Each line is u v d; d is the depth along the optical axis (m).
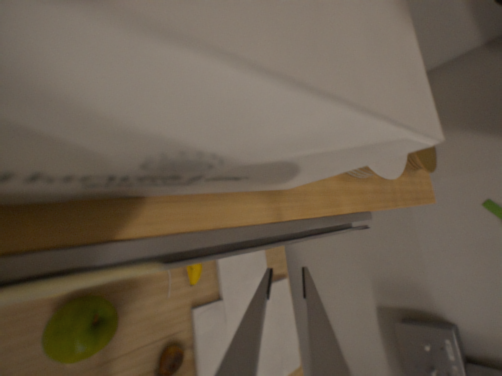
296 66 0.061
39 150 0.067
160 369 0.533
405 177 0.465
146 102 0.056
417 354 0.586
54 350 0.391
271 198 0.226
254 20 0.054
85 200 0.134
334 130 0.097
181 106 0.060
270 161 0.124
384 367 0.679
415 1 0.413
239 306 0.680
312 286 0.182
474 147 0.559
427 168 0.463
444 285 0.591
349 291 0.750
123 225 0.143
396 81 0.114
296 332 0.794
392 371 0.666
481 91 0.554
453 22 0.474
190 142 0.083
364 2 0.107
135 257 0.144
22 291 0.054
